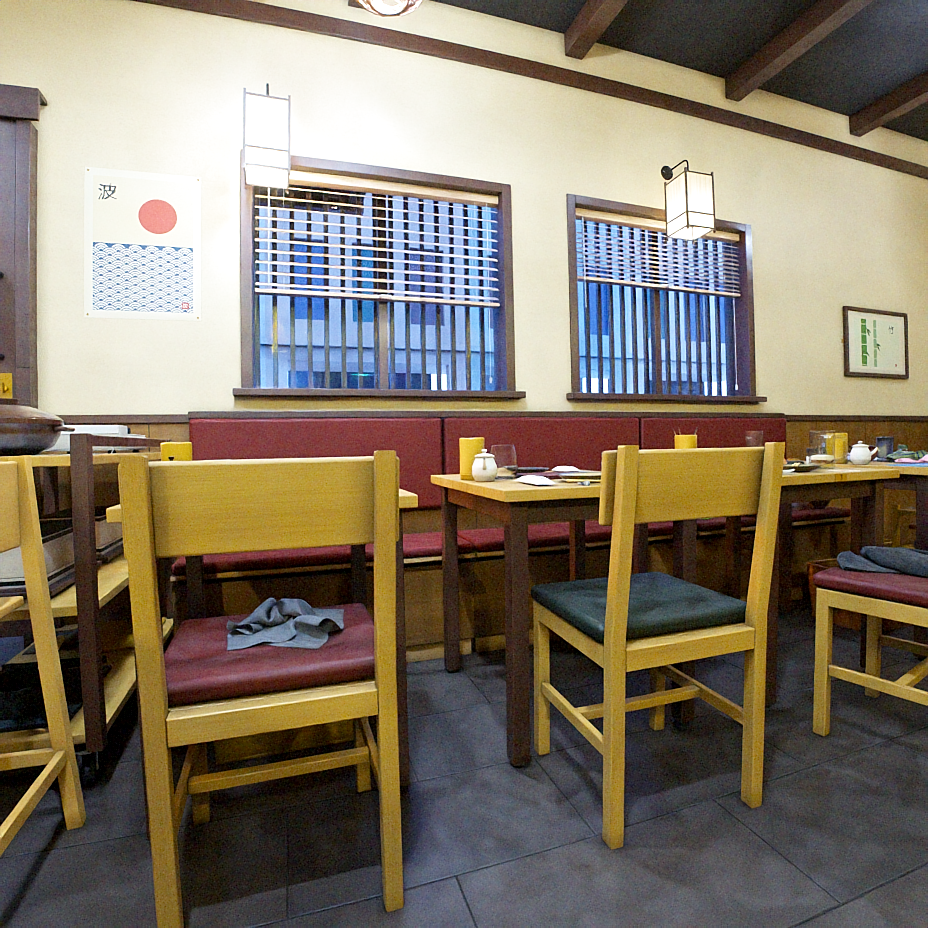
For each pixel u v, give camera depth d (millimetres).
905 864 908
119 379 1972
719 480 1047
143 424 2000
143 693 735
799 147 3053
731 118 2861
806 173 3071
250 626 1018
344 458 828
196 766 1067
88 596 1140
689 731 1402
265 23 2109
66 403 1916
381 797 857
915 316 3398
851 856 936
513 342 2466
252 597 1738
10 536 948
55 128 1888
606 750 1000
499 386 2544
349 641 962
